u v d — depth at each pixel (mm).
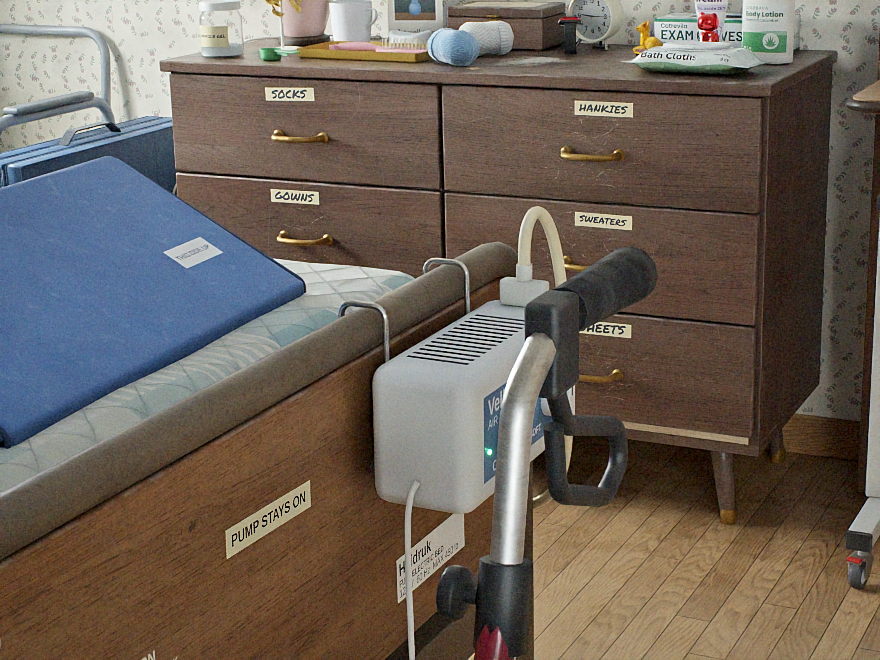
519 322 1561
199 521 1256
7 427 1281
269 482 1343
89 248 1566
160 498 1206
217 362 1488
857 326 3167
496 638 991
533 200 2887
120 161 1750
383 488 1462
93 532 1137
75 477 1107
